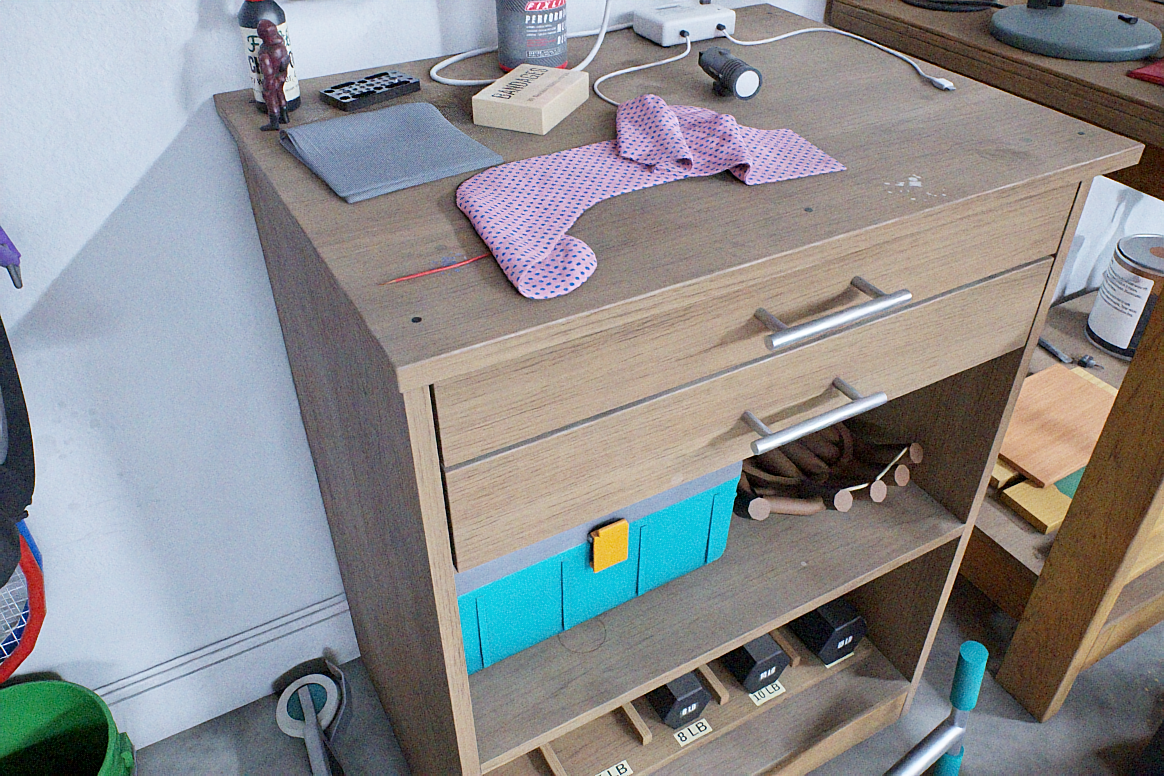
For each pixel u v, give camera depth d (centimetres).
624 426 71.5
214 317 105.2
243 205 100.1
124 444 108.0
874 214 70.5
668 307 62.8
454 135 81.5
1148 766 121.9
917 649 127.6
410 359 55.1
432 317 58.9
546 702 92.2
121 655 124.0
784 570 106.1
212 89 92.3
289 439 119.1
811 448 118.8
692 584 104.5
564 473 71.0
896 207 71.5
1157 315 101.2
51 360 98.6
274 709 138.1
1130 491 110.8
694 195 73.2
